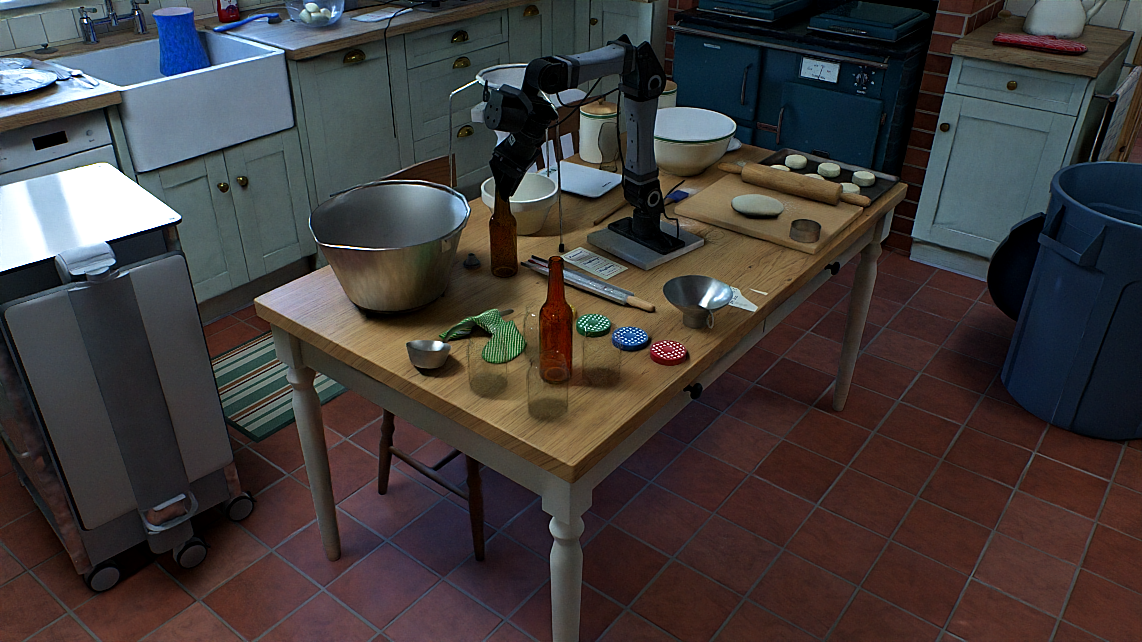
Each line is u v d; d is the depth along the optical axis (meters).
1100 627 2.090
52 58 2.873
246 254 3.149
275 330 1.876
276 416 2.730
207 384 2.005
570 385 1.593
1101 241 2.428
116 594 2.137
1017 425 2.746
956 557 2.273
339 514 2.377
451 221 1.860
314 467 2.061
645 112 1.875
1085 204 2.810
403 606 2.115
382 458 2.362
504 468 1.596
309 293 1.867
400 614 2.097
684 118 2.564
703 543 2.302
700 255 2.041
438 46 3.562
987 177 3.322
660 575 2.208
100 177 2.096
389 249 1.637
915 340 3.161
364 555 2.253
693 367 1.658
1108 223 2.392
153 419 1.926
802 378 2.950
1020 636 2.065
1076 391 2.642
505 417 1.511
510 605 2.123
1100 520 2.396
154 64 3.111
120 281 1.760
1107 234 2.418
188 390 1.977
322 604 2.118
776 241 2.092
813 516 2.393
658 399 1.580
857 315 2.601
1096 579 2.216
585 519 2.371
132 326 1.813
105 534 2.084
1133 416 2.636
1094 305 2.510
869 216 2.238
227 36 3.150
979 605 2.141
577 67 1.717
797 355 3.069
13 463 2.286
